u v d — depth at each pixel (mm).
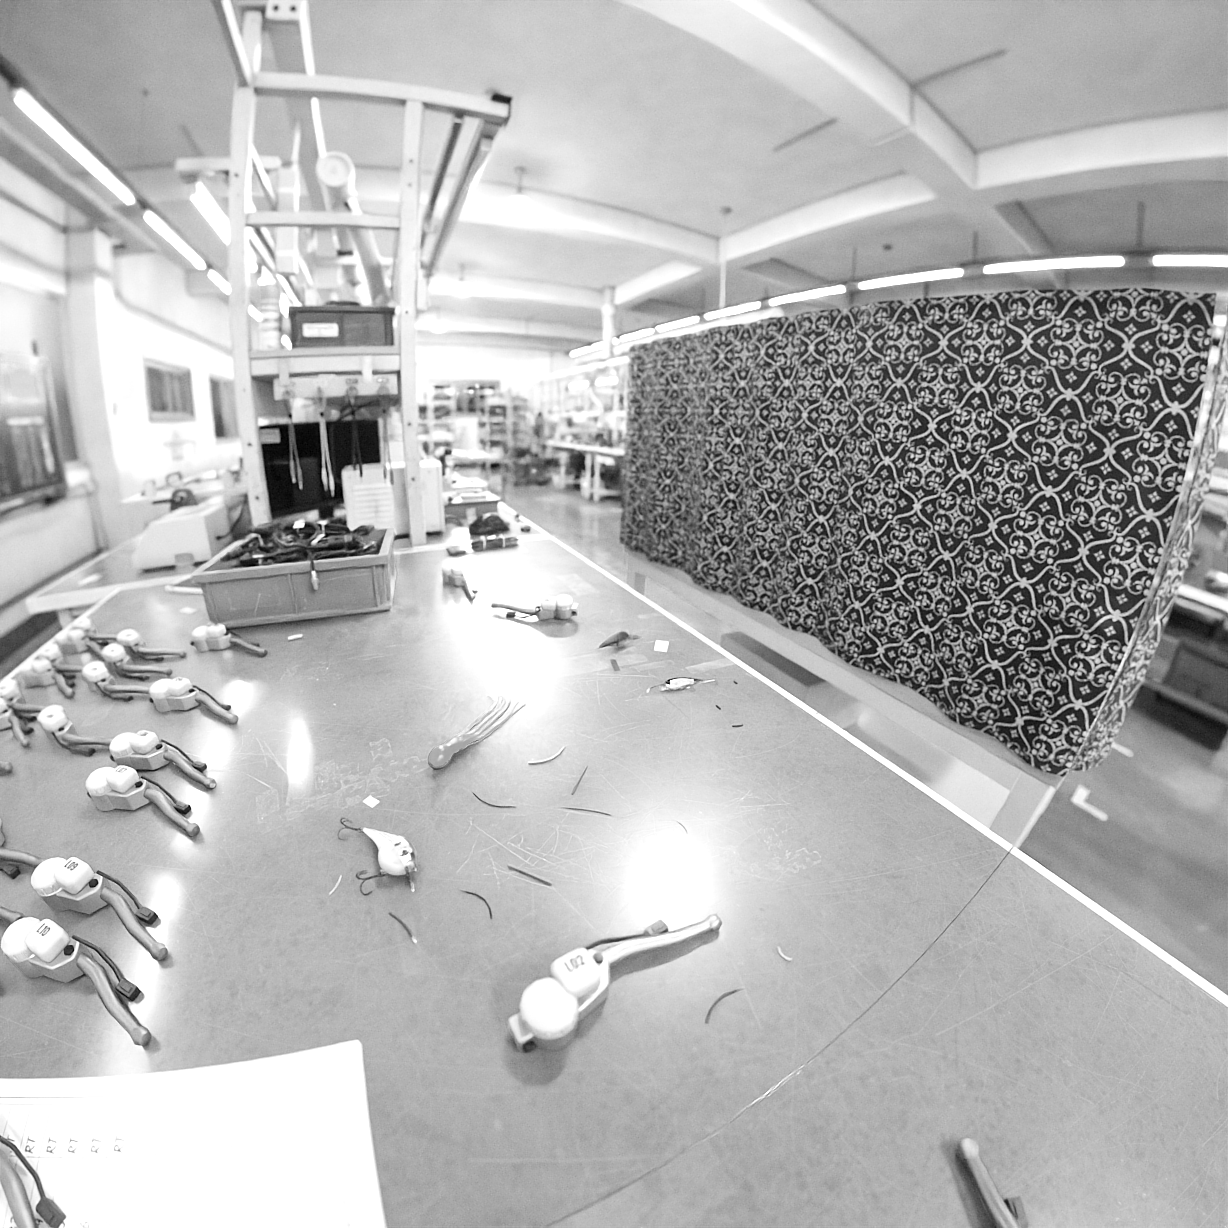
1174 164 1209
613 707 542
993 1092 158
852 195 3094
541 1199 135
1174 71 836
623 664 640
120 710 435
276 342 944
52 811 280
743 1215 127
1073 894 266
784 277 5188
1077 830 1154
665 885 319
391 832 347
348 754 430
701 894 311
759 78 1975
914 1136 148
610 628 750
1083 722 459
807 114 2242
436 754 417
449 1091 179
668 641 713
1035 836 1165
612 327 7067
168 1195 93
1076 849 1084
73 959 170
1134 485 377
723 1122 170
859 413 712
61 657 490
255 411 906
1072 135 1588
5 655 1716
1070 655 464
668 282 5625
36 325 1938
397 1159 143
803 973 248
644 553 1426
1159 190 1666
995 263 3050
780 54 1519
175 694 449
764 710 542
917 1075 178
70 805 293
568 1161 153
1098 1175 97
